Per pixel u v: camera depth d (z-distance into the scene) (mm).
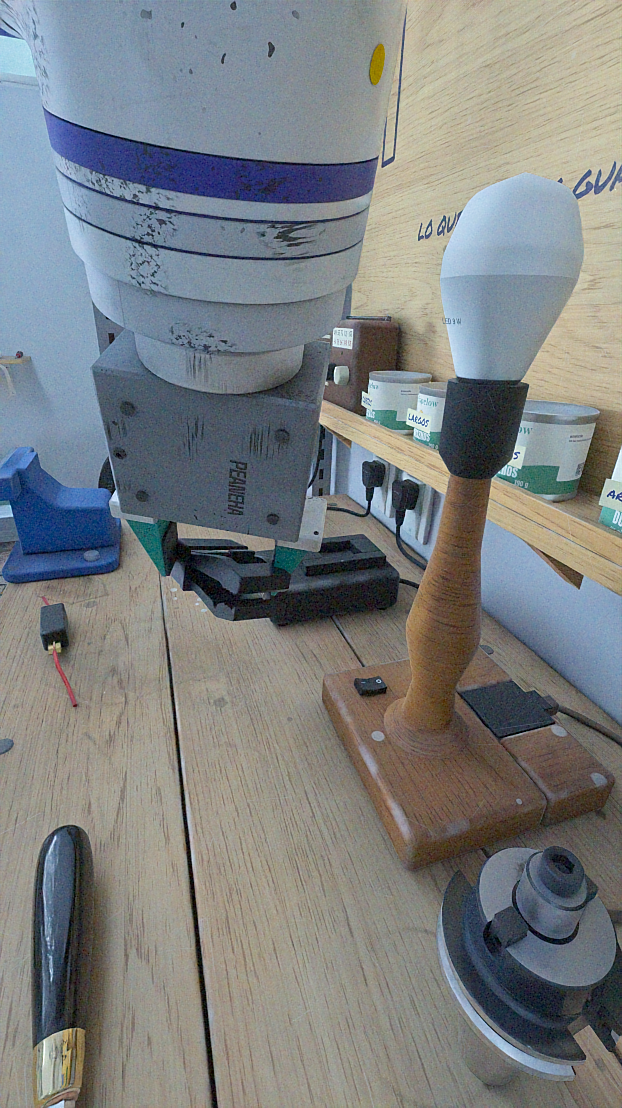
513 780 304
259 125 113
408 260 562
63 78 115
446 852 279
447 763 314
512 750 326
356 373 585
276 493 217
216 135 113
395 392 508
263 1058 208
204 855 286
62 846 261
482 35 414
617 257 322
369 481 721
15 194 2204
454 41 447
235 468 210
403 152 547
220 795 322
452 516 265
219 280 136
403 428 524
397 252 582
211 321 147
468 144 445
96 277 153
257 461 205
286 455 201
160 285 138
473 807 286
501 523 335
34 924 232
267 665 444
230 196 122
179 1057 208
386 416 522
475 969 167
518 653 470
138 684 417
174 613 518
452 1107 197
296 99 112
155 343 172
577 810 308
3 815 306
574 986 147
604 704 408
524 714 356
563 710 388
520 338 213
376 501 766
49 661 441
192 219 125
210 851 288
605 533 258
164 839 294
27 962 237
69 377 2576
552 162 362
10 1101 195
